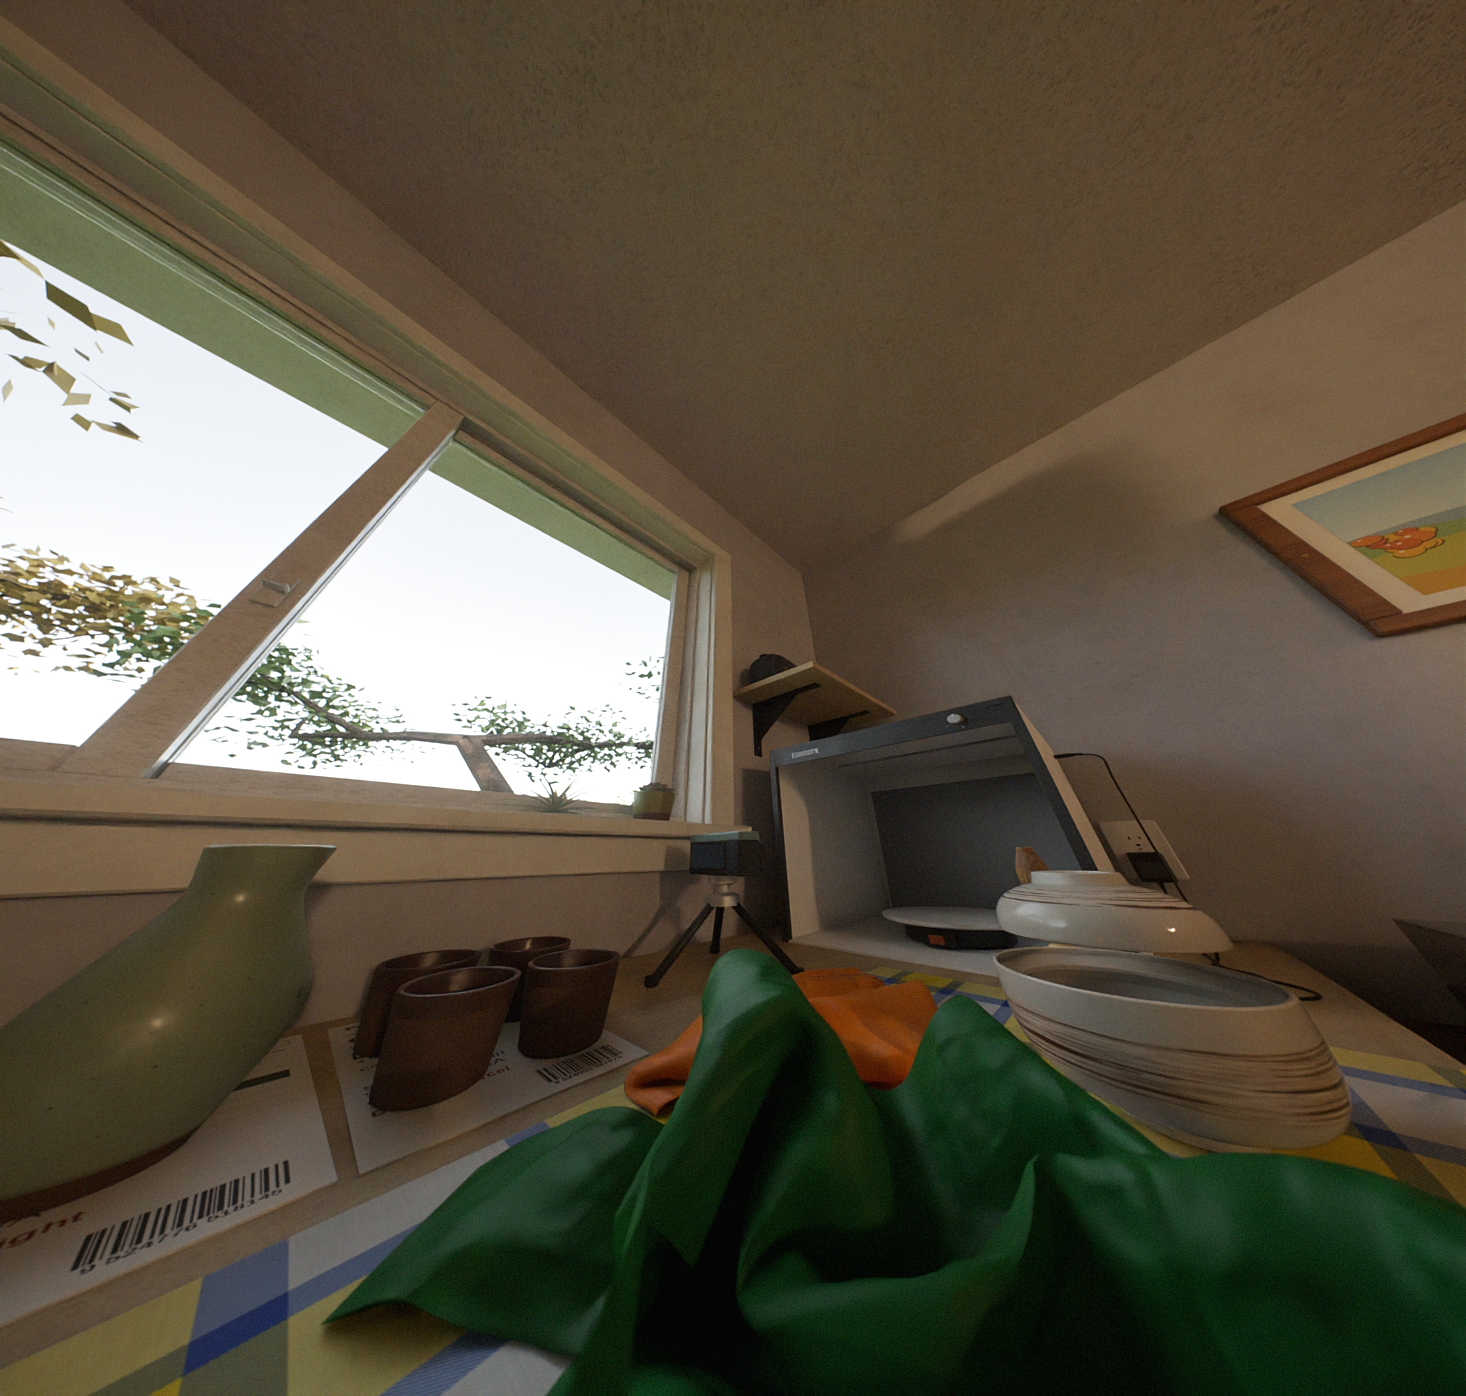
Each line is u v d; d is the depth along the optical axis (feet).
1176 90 1.902
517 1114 0.623
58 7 1.494
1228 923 1.798
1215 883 1.868
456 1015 0.693
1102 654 2.541
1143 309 2.670
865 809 3.017
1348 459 2.086
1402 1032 0.865
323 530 1.567
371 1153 0.539
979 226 2.308
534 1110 0.632
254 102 1.906
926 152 2.063
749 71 1.844
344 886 1.116
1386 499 1.964
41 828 0.813
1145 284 2.552
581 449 2.670
